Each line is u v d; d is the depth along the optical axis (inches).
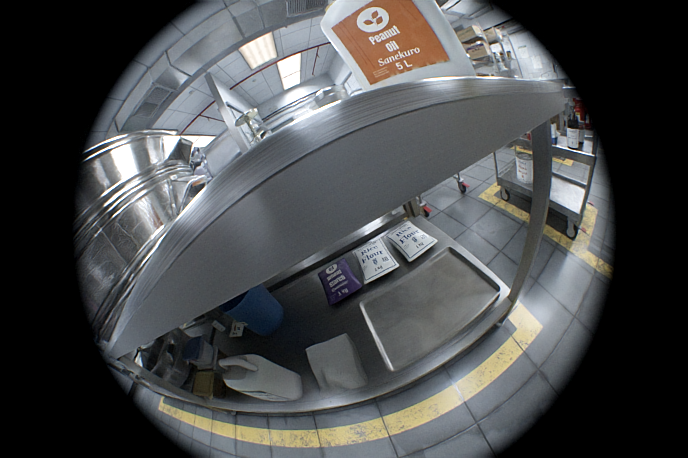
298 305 32.62
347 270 32.10
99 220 2.43
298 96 195.15
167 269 2.19
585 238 11.08
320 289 33.80
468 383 13.70
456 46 3.65
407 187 2.57
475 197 44.98
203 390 14.83
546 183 5.80
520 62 41.24
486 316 14.92
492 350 15.43
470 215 40.95
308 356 22.11
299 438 13.98
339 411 18.33
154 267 2.05
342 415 17.47
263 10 25.04
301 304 32.52
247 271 2.59
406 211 41.41
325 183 2.31
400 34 4.43
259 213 2.27
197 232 2.12
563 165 25.36
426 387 16.96
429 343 15.36
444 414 11.49
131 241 4.44
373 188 2.47
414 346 16.00
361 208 2.56
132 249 4.45
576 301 8.12
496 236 31.11
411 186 2.58
